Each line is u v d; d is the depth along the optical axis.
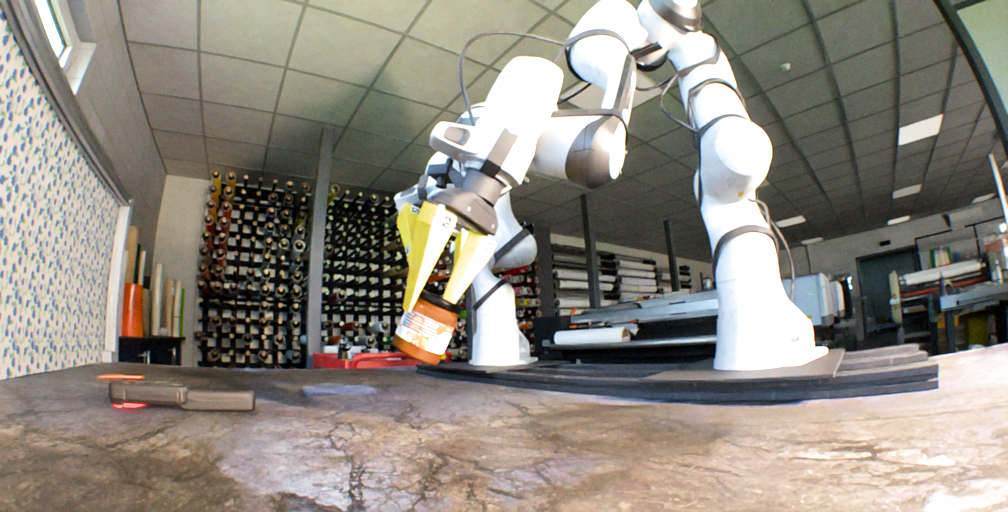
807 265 8.209
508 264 1.117
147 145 2.457
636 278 7.305
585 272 6.873
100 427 0.269
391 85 2.464
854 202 4.836
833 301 3.769
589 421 0.459
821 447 0.220
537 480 0.272
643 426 0.403
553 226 6.124
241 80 2.156
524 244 1.100
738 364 0.500
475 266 0.521
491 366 0.994
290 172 3.670
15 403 0.231
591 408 0.540
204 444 0.305
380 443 0.385
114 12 1.215
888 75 1.829
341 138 3.113
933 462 0.121
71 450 0.188
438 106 2.763
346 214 4.488
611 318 2.729
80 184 0.619
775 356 0.466
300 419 0.476
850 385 0.328
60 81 0.389
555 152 0.514
